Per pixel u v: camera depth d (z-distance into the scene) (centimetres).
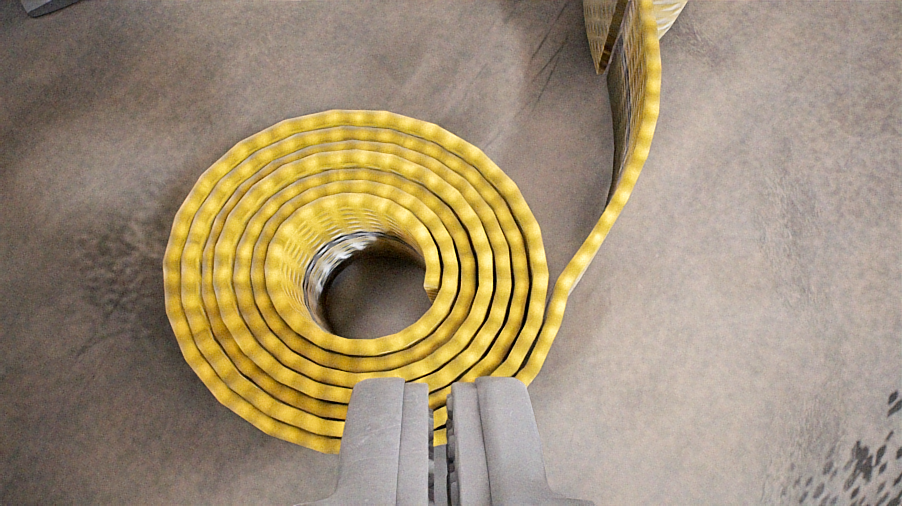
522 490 6.7
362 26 24.4
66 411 21.2
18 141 23.9
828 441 19.7
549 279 21.5
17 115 24.2
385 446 7.4
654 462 19.8
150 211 22.9
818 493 19.4
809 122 22.4
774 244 21.4
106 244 22.7
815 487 19.4
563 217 22.0
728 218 21.7
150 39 24.7
